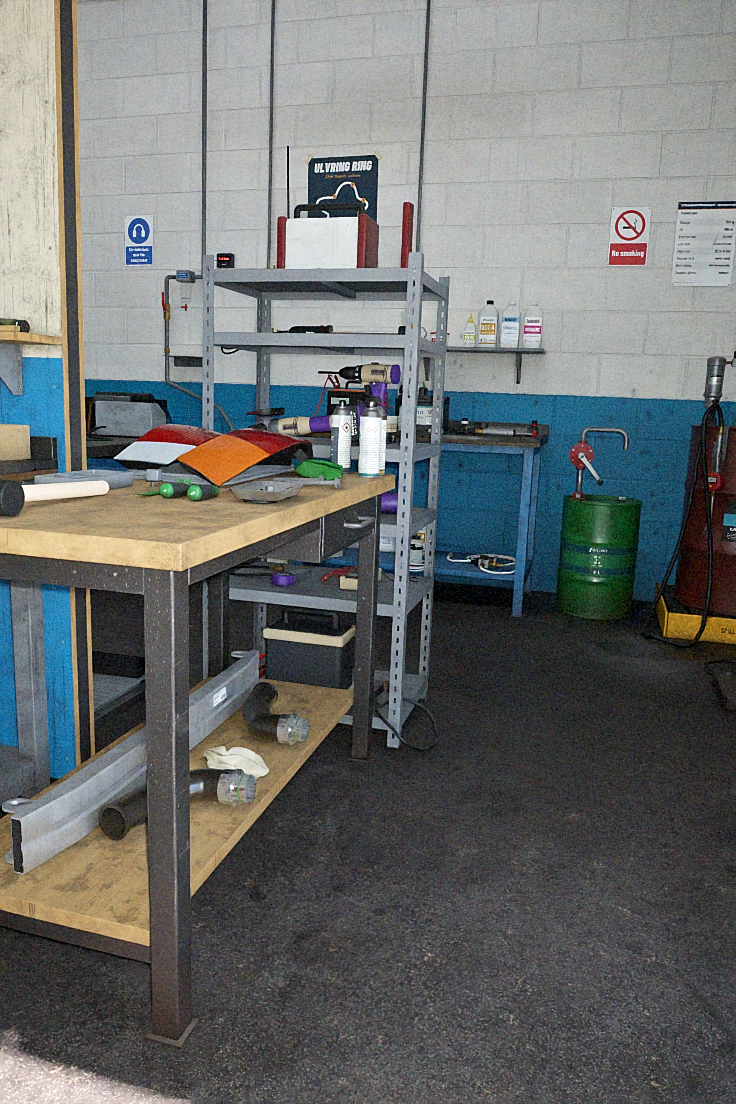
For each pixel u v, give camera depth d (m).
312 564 5.076
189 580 1.228
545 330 4.461
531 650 3.569
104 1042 1.325
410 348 2.265
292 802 2.149
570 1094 1.258
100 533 1.187
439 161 4.458
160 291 5.038
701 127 4.084
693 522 3.930
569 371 4.464
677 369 4.313
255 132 4.705
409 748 2.513
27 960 1.509
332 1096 1.239
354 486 1.958
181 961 1.311
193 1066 1.285
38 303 1.800
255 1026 1.374
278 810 2.104
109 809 1.585
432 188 4.493
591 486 4.538
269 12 4.566
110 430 2.394
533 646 3.630
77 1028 1.352
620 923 1.689
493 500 4.700
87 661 2.001
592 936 1.644
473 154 4.404
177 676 1.216
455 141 4.420
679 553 4.077
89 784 1.569
